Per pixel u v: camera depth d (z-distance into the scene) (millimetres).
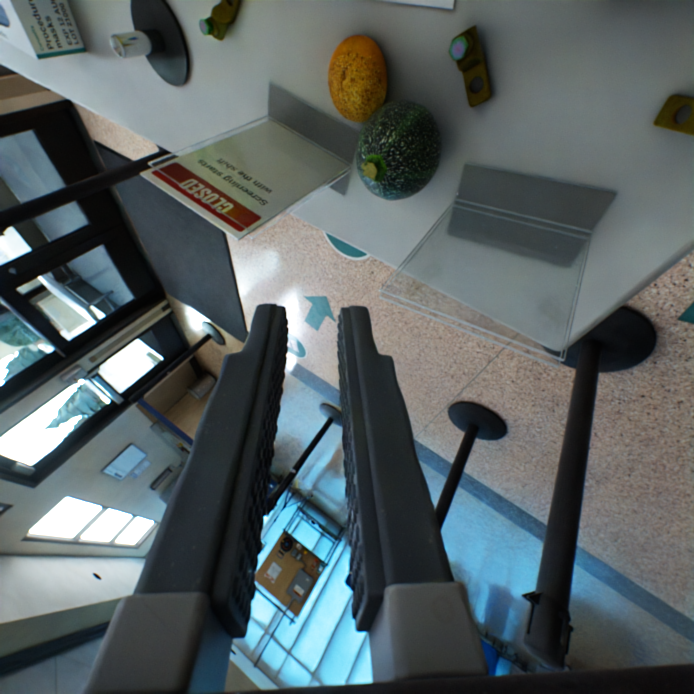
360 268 1588
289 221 1646
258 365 92
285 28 371
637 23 237
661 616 2194
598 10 242
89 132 2144
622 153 286
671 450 1298
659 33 234
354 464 70
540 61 276
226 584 51
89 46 567
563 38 261
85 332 3025
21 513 3349
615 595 2357
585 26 251
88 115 2018
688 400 1128
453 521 3190
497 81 300
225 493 62
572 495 795
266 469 84
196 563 52
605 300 374
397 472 67
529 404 1564
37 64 690
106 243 2757
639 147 278
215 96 489
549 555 724
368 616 57
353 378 91
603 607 2600
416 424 2311
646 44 240
